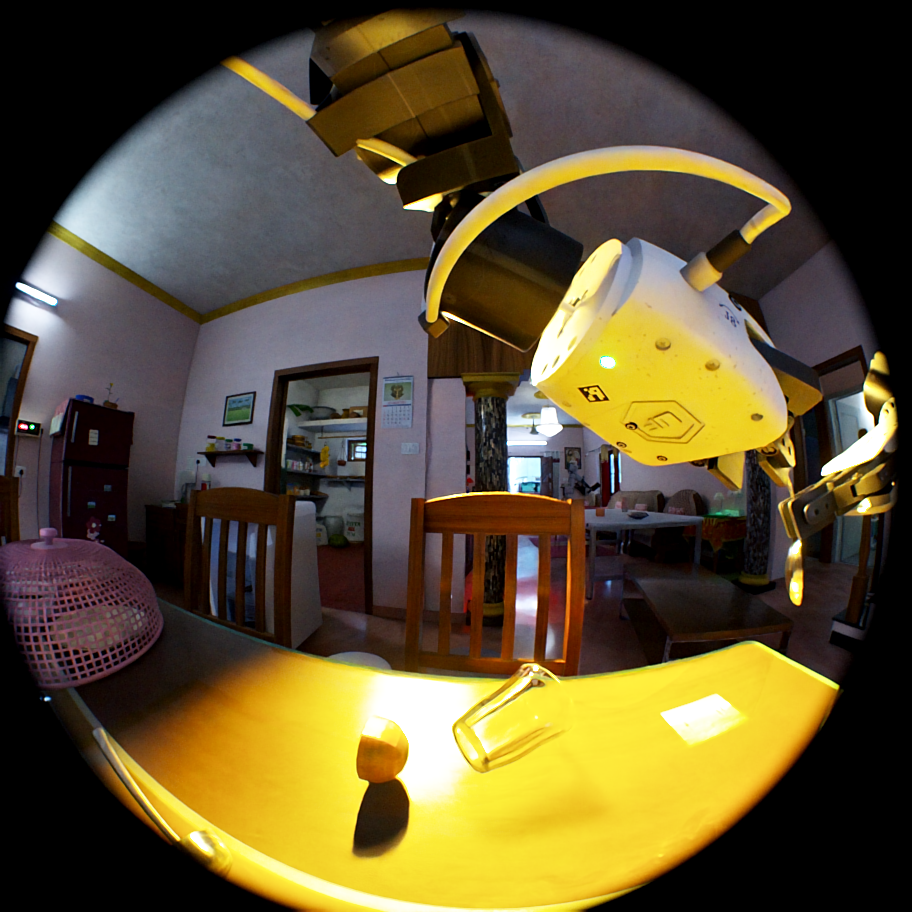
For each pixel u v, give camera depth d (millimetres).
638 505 4261
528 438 8492
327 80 493
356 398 5495
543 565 623
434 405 2178
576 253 83
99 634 207
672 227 1409
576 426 8288
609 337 87
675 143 732
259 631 638
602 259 92
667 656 788
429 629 1861
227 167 998
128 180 674
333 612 2047
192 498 735
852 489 77
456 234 55
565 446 8314
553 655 1443
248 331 2495
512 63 551
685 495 3205
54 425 987
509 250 83
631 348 85
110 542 1323
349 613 2058
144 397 2047
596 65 438
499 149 60
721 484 2757
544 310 93
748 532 1791
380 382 2214
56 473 993
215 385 2501
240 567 682
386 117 53
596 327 83
